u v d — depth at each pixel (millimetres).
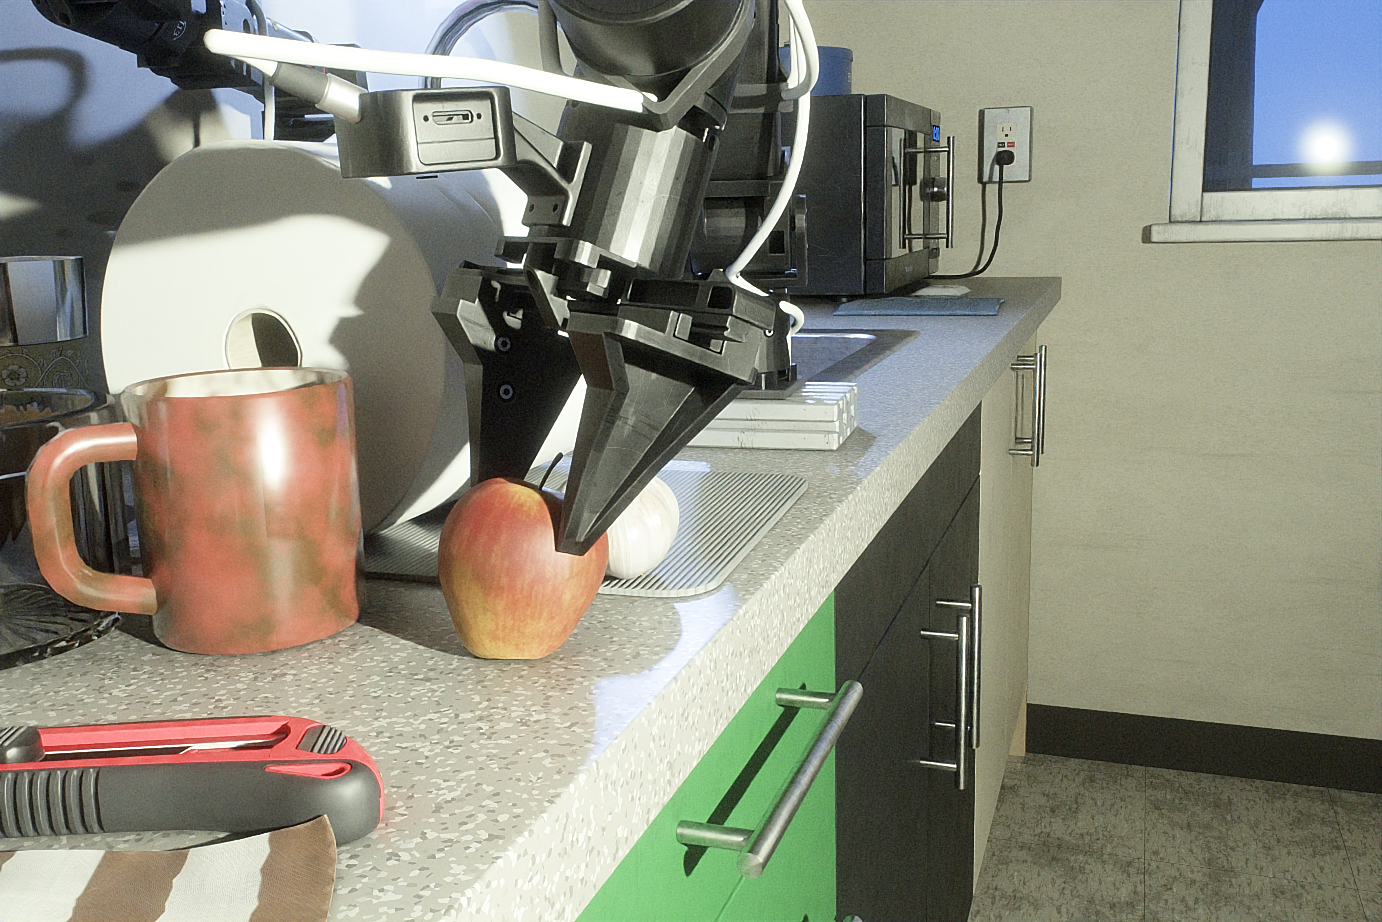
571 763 368
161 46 829
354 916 293
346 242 544
